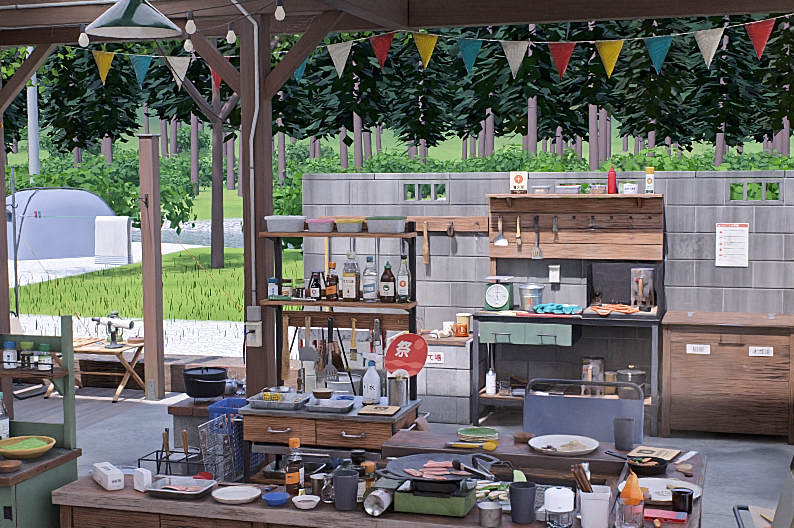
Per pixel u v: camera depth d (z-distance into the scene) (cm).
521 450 452.2
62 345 422.9
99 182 2965.6
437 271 877.4
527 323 802.3
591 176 837.7
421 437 475.5
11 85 707.4
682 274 824.5
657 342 776.6
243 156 578.3
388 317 553.2
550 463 442.2
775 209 802.5
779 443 760.8
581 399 522.8
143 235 910.1
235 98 2221.1
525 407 528.5
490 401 814.2
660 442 766.1
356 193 891.4
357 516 367.7
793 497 369.7
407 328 550.8
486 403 815.2
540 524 358.0
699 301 822.5
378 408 528.2
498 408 872.0
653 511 365.8
